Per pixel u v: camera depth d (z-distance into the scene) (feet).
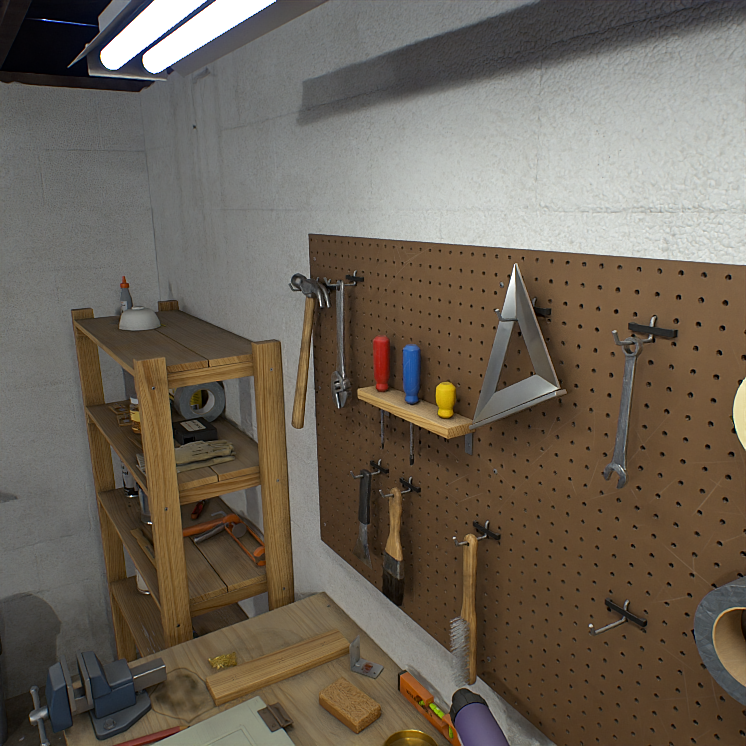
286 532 5.823
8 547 8.017
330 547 5.010
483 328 3.167
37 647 8.462
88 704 3.949
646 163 2.407
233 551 6.338
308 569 5.660
